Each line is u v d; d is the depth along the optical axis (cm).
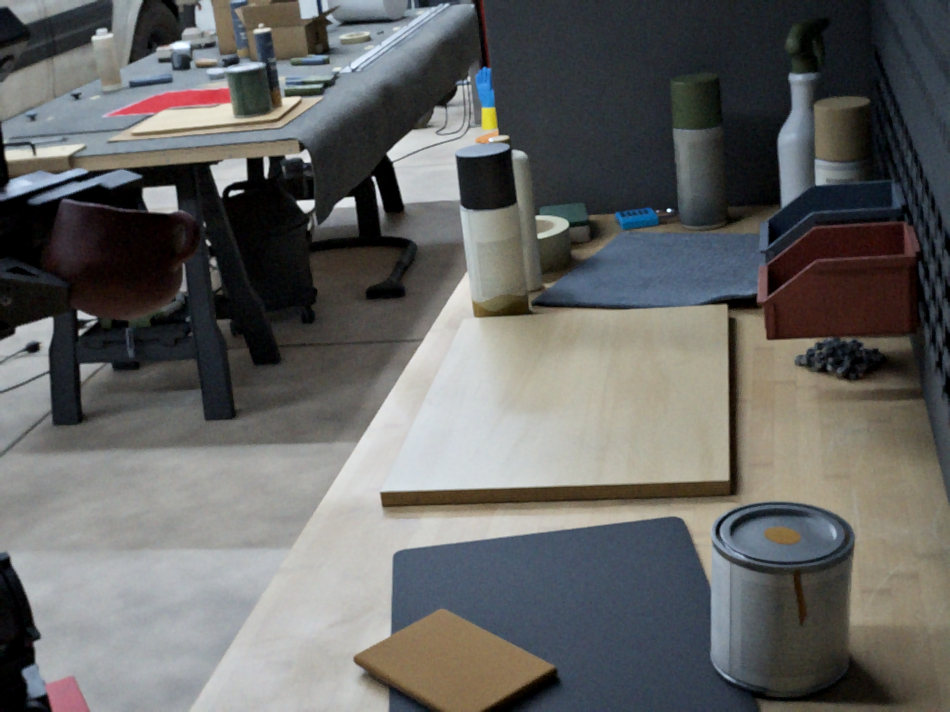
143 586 316.1
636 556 110.3
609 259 182.5
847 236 136.7
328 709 96.4
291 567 115.9
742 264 174.8
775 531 92.7
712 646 94.9
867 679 92.3
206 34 549.9
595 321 158.3
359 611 108.1
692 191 189.9
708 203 190.0
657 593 104.8
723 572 90.9
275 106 397.3
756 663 90.9
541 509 120.5
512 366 148.3
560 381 142.9
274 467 368.7
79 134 404.5
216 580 315.0
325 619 107.6
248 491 356.7
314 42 494.9
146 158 371.3
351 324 469.0
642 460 123.7
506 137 170.6
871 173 164.3
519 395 140.7
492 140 170.1
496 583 108.9
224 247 419.7
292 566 116.1
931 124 114.7
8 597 108.6
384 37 519.3
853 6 188.0
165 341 403.1
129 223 77.2
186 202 397.5
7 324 77.7
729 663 92.6
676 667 95.6
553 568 110.1
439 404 140.9
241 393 421.4
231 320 471.3
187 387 431.4
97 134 400.9
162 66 517.1
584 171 203.3
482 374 147.2
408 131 465.6
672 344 149.0
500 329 159.4
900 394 134.0
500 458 127.5
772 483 120.0
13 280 76.5
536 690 95.0
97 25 739.8
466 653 98.7
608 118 199.9
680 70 195.5
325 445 378.3
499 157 159.0
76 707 123.0
